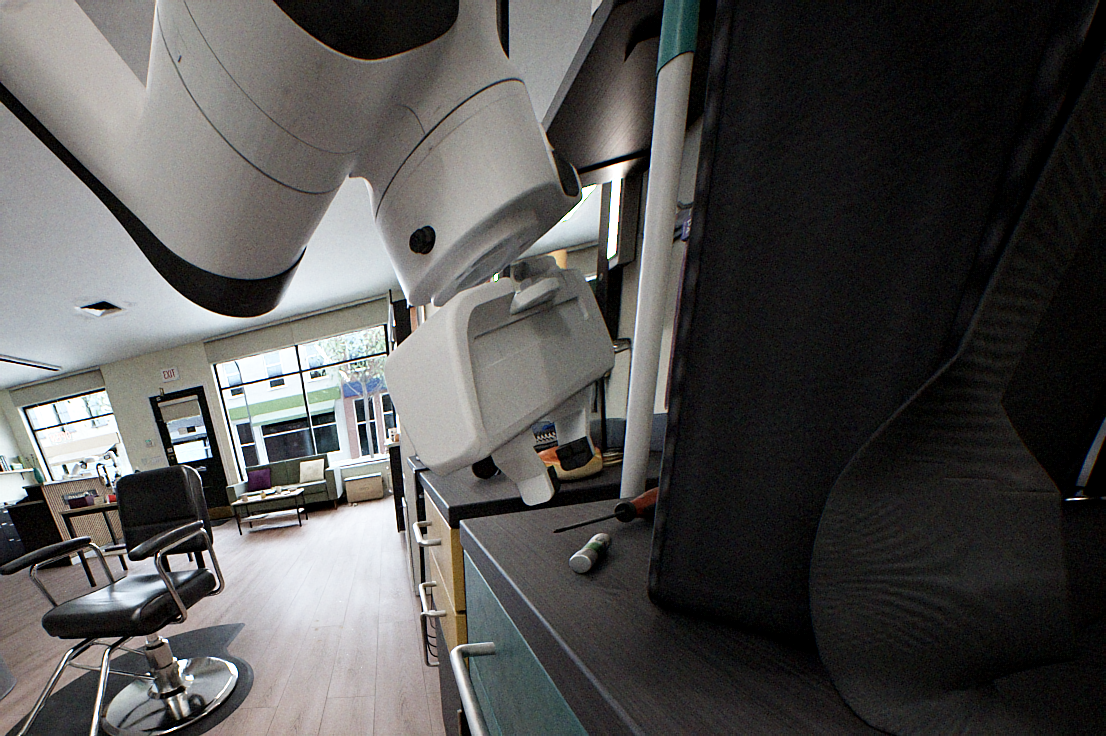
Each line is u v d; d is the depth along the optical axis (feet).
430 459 0.693
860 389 0.397
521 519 1.356
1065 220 0.318
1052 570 0.317
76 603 4.976
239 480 22.195
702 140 0.448
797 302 0.418
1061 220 0.315
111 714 5.442
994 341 0.328
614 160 1.980
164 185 0.644
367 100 0.522
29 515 16.935
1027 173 0.299
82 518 18.365
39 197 8.364
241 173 0.580
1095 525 0.679
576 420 0.893
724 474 0.513
